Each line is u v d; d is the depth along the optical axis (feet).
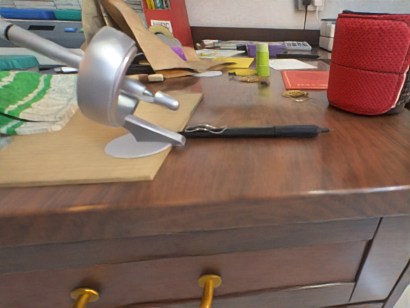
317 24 3.687
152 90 1.099
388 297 0.991
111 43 0.417
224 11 3.430
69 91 0.868
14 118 0.663
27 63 1.041
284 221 0.512
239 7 3.425
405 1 3.660
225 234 0.606
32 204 0.422
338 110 0.923
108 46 0.413
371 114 0.843
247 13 3.481
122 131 0.670
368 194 0.496
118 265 0.642
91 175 0.482
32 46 0.438
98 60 0.406
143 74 1.202
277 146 0.643
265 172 0.531
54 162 0.520
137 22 1.281
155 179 0.497
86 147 0.583
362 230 0.675
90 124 0.706
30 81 0.810
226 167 0.545
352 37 0.742
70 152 0.560
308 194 0.476
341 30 0.773
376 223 0.664
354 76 0.791
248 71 1.540
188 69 1.423
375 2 3.615
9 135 0.628
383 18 0.675
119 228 0.459
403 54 0.702
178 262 0.669
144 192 0.459
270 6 3.467
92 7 1.400
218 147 0.629
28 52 2.445
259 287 0.814
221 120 0.797
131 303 0.766
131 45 0.441
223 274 0.736
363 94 0.803
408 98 0.831
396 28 0.667
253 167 0.548
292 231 0.635
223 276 0.743
